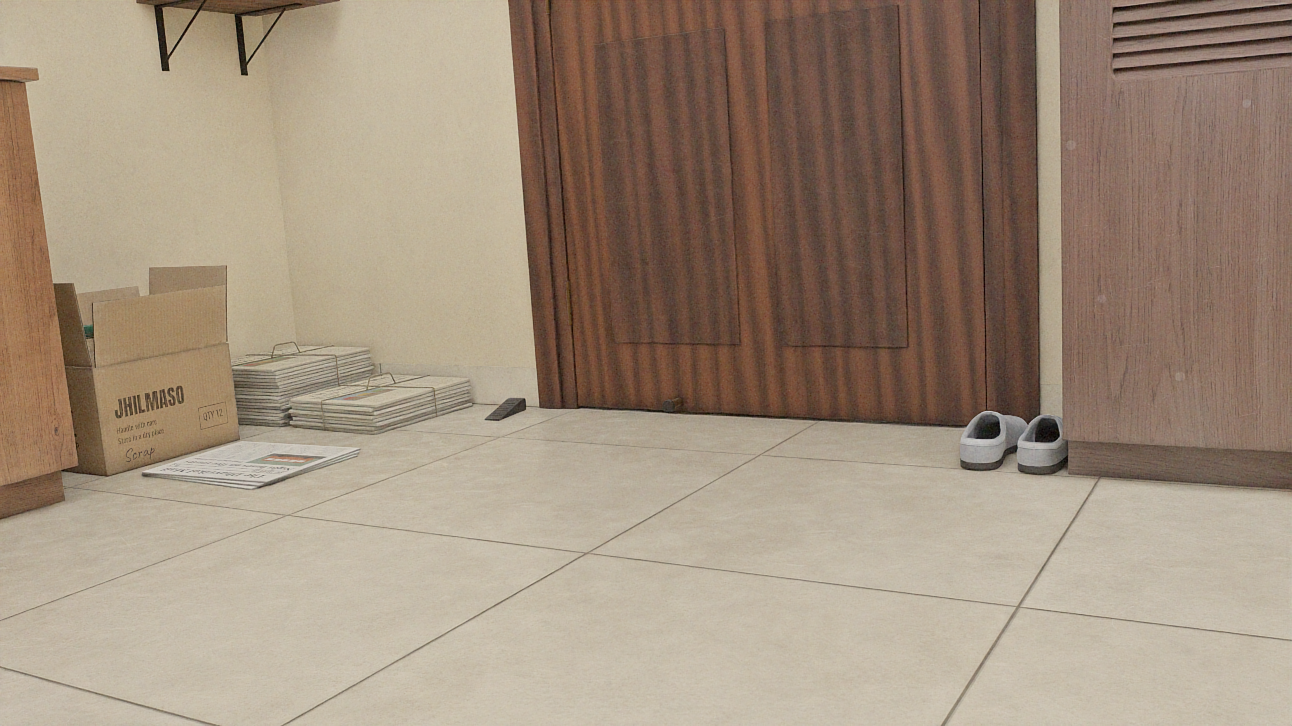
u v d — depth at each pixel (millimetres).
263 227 3037
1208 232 1682
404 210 2882
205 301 2498
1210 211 1677
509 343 2788
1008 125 2119
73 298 2255
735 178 2424
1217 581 1392
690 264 2504
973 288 2216
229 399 2577
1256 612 1292
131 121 2688
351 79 2897
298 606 1507
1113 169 1732
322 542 1784
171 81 2780
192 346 2486
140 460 2383
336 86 2925
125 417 2350
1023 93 2097
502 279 2767
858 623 1336
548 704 1177
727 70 2393
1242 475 1768
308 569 1657
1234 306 1681
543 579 1554
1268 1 1600
